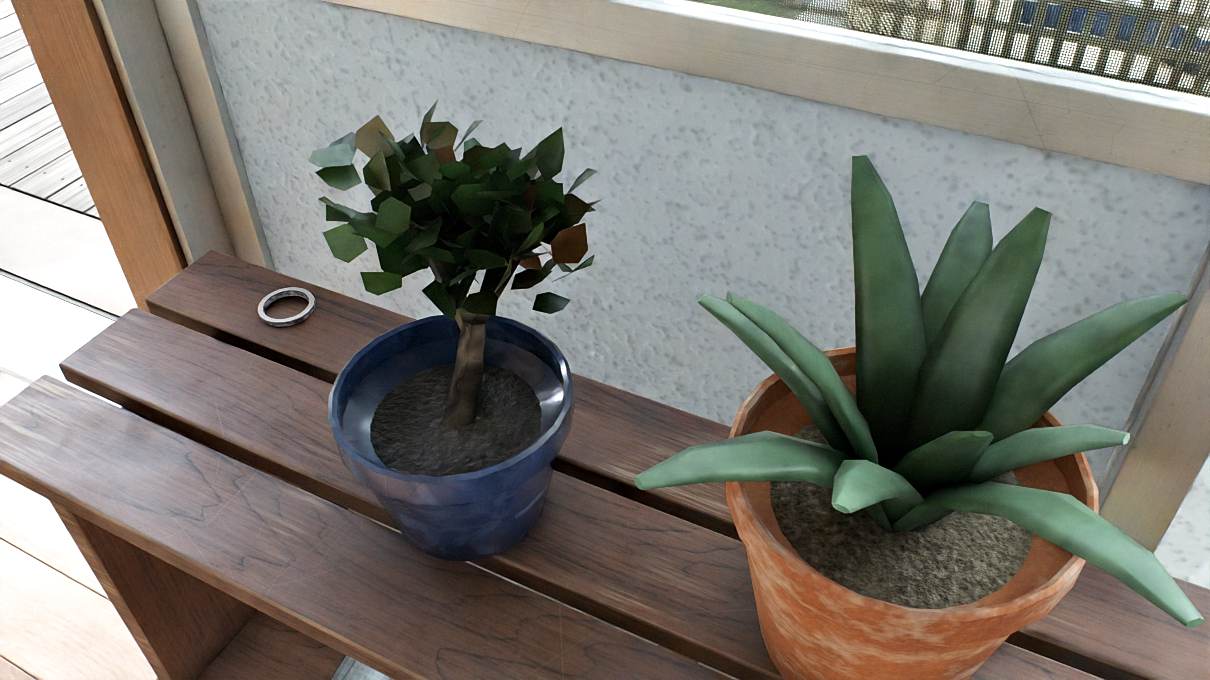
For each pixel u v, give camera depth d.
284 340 0.752
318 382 0.715
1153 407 0.578
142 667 1.008
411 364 0.611
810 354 0.404
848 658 0.449
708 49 0.617
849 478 0.369
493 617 0.562
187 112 0.904
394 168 0.542
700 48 0.619
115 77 0.837
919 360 0.464
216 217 0.975
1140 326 0.421
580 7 0.642
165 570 0.793
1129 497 0.625
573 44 0.662
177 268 0.967
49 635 1.038
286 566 0.592
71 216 1.651
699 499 0.624
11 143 1.852
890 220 0.464
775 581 0.433
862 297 0.459
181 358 0.739
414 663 0.541
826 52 0.581
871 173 0.471
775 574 0.430
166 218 0.933
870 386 0.462
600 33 0.647
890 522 0.458
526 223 0.519
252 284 0.807
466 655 0.544
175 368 0.730
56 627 1.045
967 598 0.430
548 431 0.533
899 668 0.443
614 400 0.694
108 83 0.836
